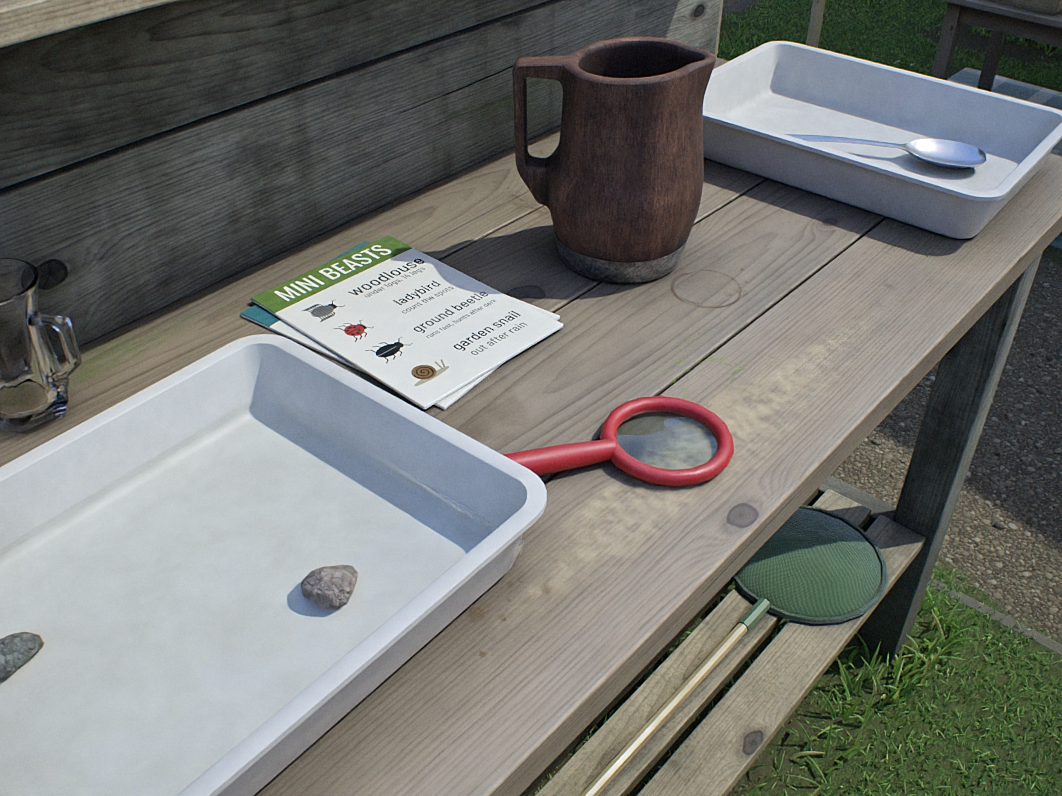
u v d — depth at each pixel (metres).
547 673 0.558
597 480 0.683
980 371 1.205
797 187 1.031
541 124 1.123
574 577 0.614
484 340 0.801
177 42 0.755
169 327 0.821
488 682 0.553
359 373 0.775
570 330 0.825
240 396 0.713
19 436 0.711
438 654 0.567
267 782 0.496
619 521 0.652
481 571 0.575
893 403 0.787
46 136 0.708
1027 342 2.186
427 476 0.651
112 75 0.727
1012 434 1.937
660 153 0.808
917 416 1.978
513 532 0.566
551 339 0.814
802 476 0.689
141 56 0.738
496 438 0.716
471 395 0.755
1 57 0.663
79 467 0.631
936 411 1.269
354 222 0.965
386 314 0.828
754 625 1.242
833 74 1.198
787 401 0.754
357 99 0.910
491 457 0.615
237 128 0.826
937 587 1.627
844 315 0.848
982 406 1.242
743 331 0.827
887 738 1.406
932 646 1.502
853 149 1.106
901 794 1.337
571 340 0.813
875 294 0.875
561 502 0.666
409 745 0.521
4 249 0.717
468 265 0.904
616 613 0.592
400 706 0.540
